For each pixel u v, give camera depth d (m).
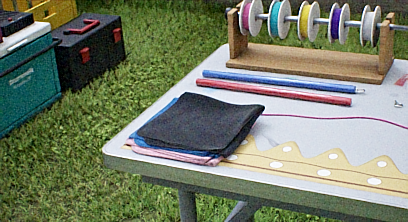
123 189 2.032
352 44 2.972
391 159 0.871
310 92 1.067
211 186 0.879
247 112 0.961
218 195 0.923
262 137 0.945
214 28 3.276
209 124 0.954
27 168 2.140
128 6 3.630
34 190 2.058
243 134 0.924
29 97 2.455
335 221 1.810
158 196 1.949
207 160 0.883
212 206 1.896
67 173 2.082
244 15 1.156
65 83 2.682
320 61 1.154
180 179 0.895
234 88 1.085
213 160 0.883
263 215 1.835
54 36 2.709
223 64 1.192
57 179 2.107
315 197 0.820
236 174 0.862
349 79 1.094
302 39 1.141
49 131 2.394
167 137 0.927
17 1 3.074
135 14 3.484
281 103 1.038
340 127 0.958
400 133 0.932
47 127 2.384
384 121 0.965
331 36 1.109
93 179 2.068
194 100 1.014
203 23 3.278
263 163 0.882
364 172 0.848
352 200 0.800
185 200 1.032
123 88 2.701
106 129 2.391
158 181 0.957
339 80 1.101
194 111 0.993
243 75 1.116
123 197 1.965
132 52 3.031
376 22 1.085
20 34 2.405
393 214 0.786
